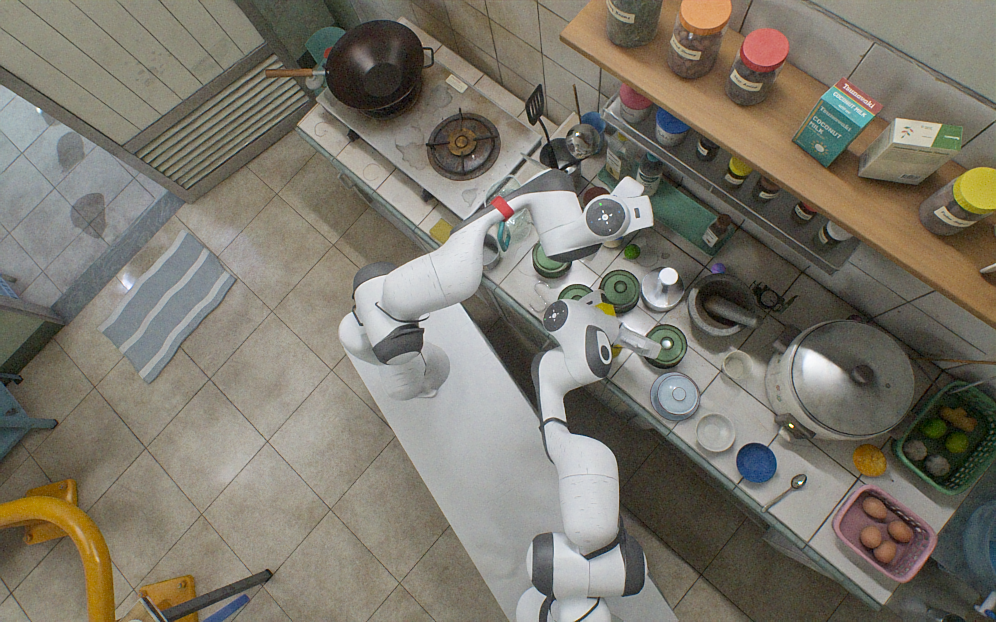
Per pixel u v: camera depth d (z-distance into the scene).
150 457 2.588
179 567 2.453
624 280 1.577
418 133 1.927
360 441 2.476
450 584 2.291
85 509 2.571
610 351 1.249
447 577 2.299
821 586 2.116
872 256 1.325
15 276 2.914
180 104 2.384
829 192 0.981
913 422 1.397
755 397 1.531
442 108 1.937
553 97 1.832
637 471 2.296
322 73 1.885
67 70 2.010
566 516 1.065
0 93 3.214
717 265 1.592
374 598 2.317
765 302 1.571
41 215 2.981
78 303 2.821
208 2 2.122
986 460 1.361
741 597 2.143
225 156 2.765
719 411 1.535
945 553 1.576
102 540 2.156
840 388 1.297
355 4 2.442
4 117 3.169
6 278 2.856
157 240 2.850
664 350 1.516
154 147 2.470
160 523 2.510
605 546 1.050
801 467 1.476
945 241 0.936
